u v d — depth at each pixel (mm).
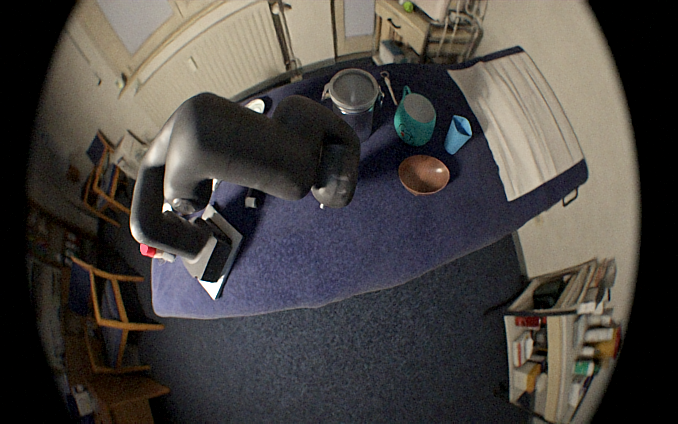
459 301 969
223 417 857
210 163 162
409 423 788
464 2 570
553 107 364
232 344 1017
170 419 801
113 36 417
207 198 225
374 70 652
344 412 860
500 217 458
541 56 398
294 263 483
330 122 255
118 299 729
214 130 151
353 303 1043
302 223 510
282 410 882
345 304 1046
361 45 1553
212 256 418
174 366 963
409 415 806
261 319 1055
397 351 940
